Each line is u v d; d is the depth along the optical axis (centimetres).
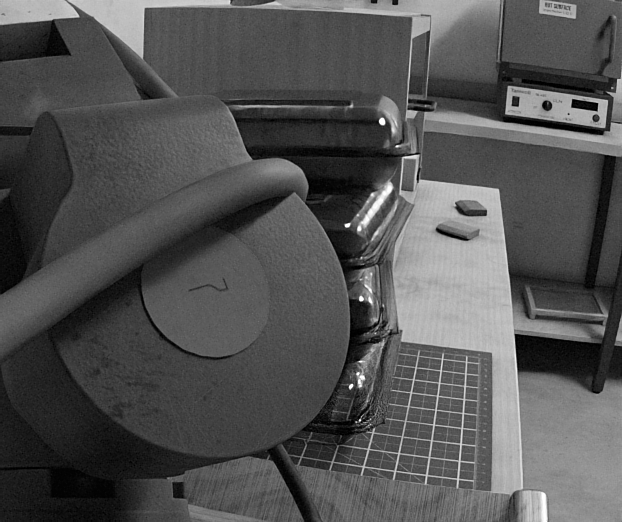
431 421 62.6
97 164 11.7
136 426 10.5
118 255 10.0
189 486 35.0
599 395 238.9
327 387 12.5
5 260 14.6
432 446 59.0
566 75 217.8
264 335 12.2
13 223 15.0
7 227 14.9
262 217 13.1
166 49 93.0
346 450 58.1
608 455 204.2
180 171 12.5
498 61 219.0
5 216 14.9
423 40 115.2
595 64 208.4
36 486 15.6
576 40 207.3
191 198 11.2
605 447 208.4
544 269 288.8
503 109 223.6
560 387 244.4
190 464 11.6
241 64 91.7
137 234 10.4
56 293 9.1
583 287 281.5
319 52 89.0
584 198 274.8
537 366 259.0
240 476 35.3
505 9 209.2
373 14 85.9
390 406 64.8
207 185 11.6
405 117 89.6
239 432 11.4
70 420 11.6
